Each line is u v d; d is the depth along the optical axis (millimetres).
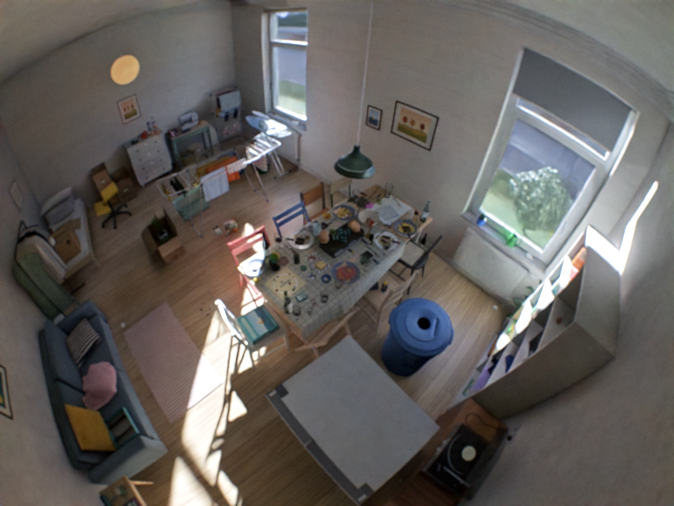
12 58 715
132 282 3277
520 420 1574
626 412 599
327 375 1769
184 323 2984
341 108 3727
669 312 612
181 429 2197
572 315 1538
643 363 662
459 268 3713
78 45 2258
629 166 1453
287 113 4805
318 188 3430
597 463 563
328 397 1671
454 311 3320
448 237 3610
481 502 1115
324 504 1884
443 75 2443
